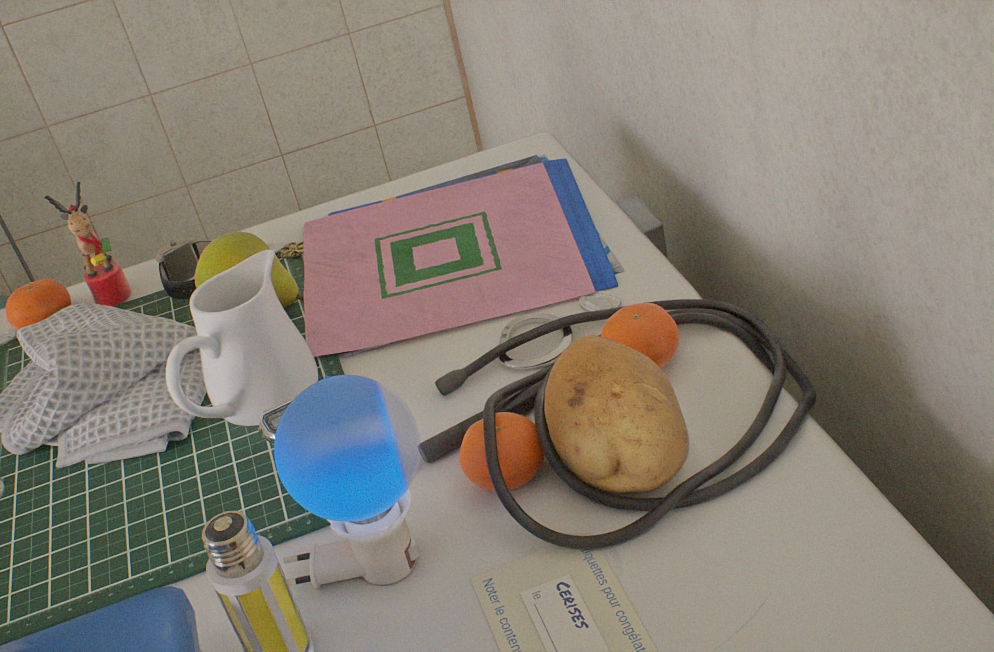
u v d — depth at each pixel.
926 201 0.668
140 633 0.598
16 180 1.713
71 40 1.638
